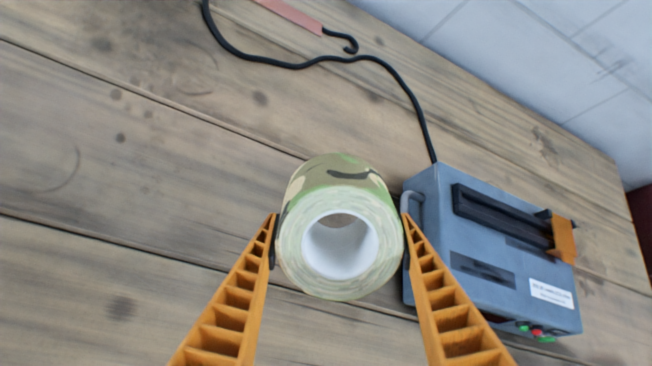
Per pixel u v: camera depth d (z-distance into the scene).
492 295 0.546
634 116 0.980
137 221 0.438
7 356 0.348
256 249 0.193
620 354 0.778
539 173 0.869
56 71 0.453
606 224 0.931
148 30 0.529
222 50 0.576
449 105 0.798
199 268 0.452
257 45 0.611
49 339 0.366
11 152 0.404
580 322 0.618
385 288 0.566
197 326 0.147
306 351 0.478
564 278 0.637
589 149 1.025
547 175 0.882
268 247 0.187
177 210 0.463
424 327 0.156
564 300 0.617
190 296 0.437
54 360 0.362
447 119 0.778
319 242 0.215
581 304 0.774
